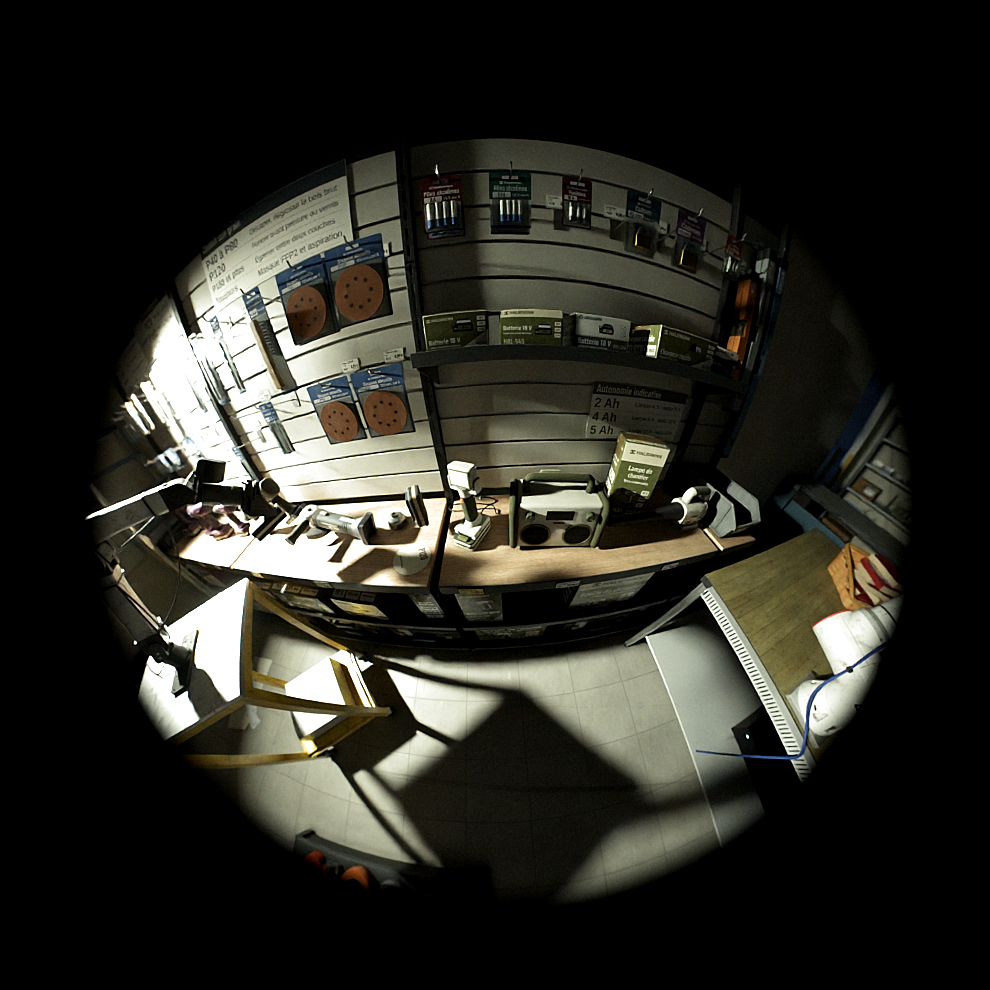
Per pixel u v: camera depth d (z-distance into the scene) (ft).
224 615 1.082
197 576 2.644
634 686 2.755
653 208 0.608
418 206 0.828
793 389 1.706
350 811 1.145
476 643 3.367
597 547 1.992
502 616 2.469
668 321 1.433
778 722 0.572
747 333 1.171
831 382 1.429
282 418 1.829
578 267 1.212
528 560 1.922
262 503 1.334
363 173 0.548
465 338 1.255
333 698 1.972
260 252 0.711
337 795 1.283
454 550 2.045
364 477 2.509
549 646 3.599
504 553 2.000
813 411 1.861
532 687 3.004
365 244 0.765
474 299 1.397
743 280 0.913
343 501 2.852
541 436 2.277
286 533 2.223
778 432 2.236
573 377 1.869
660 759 1.684
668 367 1.194
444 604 2.531
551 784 1.712
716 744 1.298
